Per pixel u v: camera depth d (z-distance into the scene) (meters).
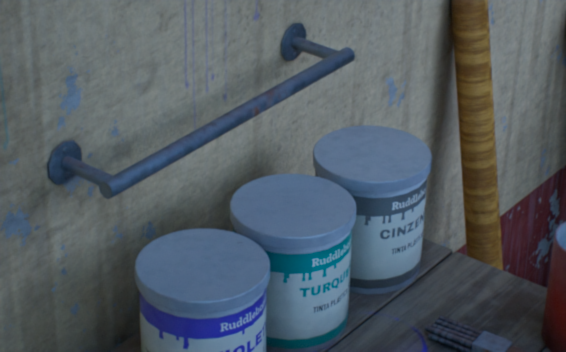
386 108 1.644
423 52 1.670
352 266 1.405
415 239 1.412
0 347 1.244
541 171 2.056
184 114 1.345
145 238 1.359
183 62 1.319
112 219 1.310
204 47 1.337
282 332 1.321
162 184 1.353
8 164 1.178
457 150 1.822
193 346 1.206
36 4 1.145
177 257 1.237
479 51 1.678
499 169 1.940
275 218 1.294
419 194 1.389
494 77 1.839
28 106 1.175
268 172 1.491
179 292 1.192
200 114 1.365
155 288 1.196
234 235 1.269
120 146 1.286
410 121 1.699
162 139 1.331
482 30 1.670
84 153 1.250
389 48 1.606
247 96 1.417
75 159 1.225
